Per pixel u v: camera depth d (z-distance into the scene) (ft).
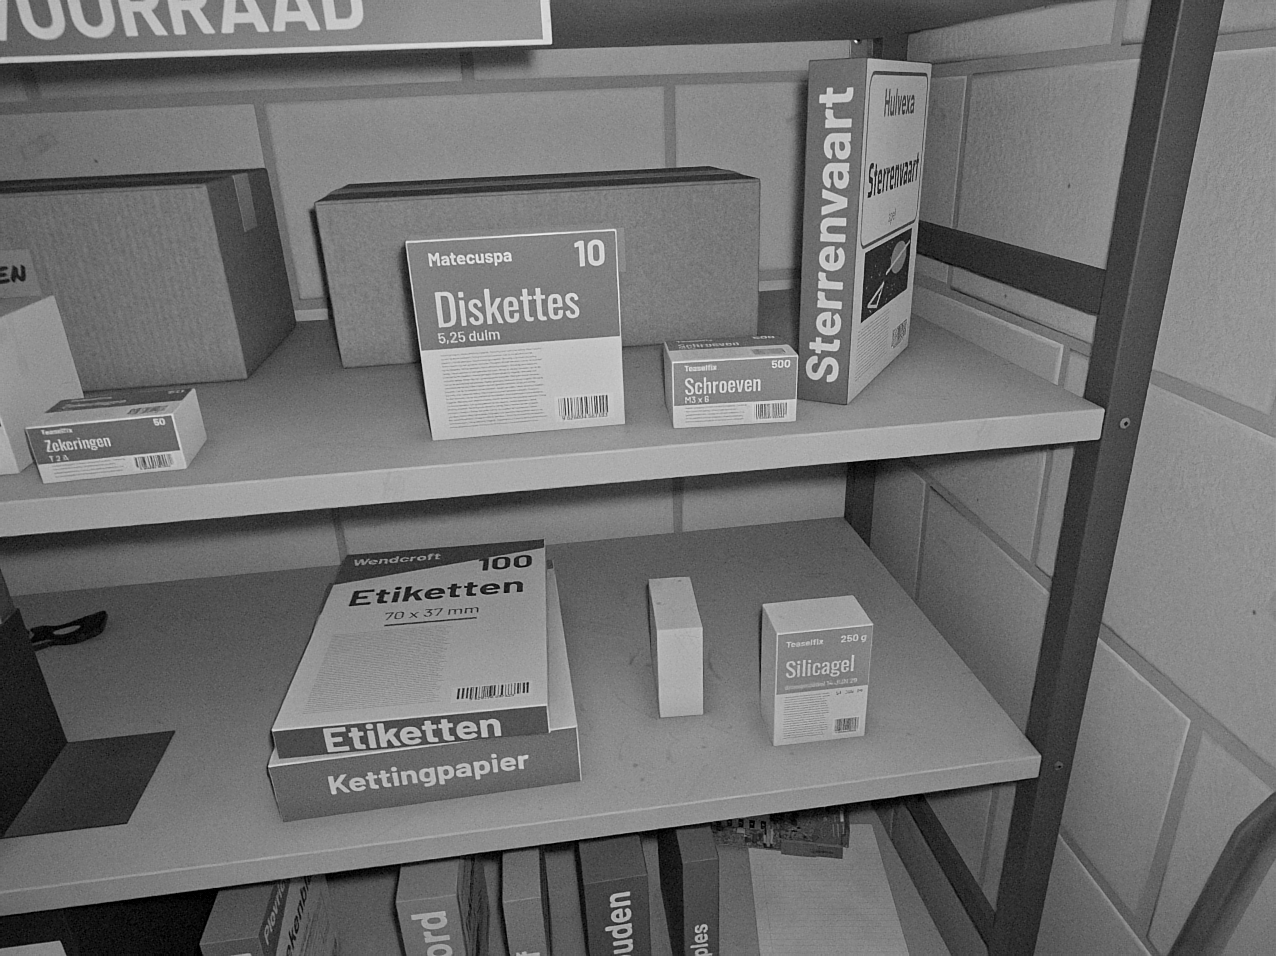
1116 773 2.443
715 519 4.009
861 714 2.595
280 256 3.112
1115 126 2.209
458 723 2.347
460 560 3.122
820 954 3.279
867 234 2.107
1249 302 1.849
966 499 3.161
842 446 2.050
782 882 3.588
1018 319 2.736
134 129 3.090
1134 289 1.996
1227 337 1.916
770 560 3.653
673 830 2.898
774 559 3.660
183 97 3.075
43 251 2.396
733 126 3.363
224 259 2.497
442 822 2.373
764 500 4.006
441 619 2.764
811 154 2.016
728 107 3.334
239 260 2.635
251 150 3.168
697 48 3.243
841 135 1.969
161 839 2.351
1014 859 2.741
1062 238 2.465
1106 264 2.290
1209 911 1.893
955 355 2.581
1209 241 1.942
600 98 3.262
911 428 2.057
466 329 1.981
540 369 2.043
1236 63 1.826
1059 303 2.506
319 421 2.235
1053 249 2.512
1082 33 2.309
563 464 1.971
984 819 3.244
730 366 2.037
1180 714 2.172
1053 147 2.469
